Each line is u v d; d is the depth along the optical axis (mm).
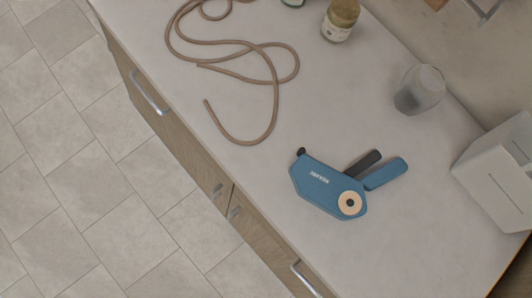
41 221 1689
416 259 857
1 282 1561
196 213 1760
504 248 871
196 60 1006
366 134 969
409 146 964
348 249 861
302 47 1050
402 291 827
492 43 830
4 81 1936
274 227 898
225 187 1179
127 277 1629
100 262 1644
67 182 1769
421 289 830
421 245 870
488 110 950
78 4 2136
